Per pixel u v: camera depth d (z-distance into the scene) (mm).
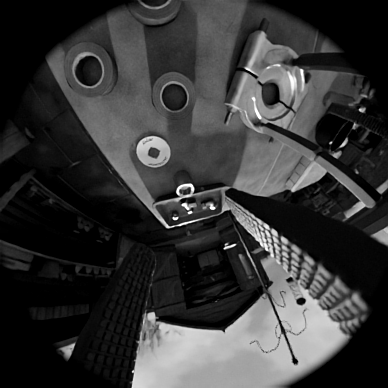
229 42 75
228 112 144
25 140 315
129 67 78
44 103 293
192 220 374
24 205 552
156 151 180
